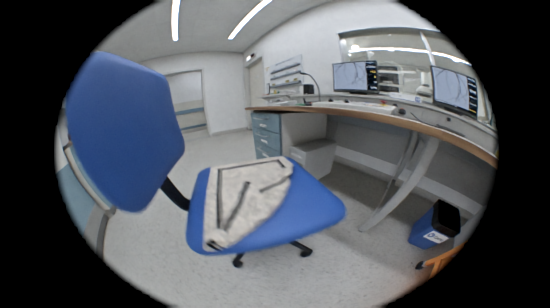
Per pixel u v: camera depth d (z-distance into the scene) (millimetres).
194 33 787
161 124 246
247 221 236
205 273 224
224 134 2899
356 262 272
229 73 2307
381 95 702
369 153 897
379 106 438
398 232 355
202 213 255
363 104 503
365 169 1076
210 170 471
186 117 3300
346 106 528
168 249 300
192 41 1035
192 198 313
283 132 797
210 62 1898
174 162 289
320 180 1051
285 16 688
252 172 465
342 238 463
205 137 2728
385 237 366
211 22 615
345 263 288
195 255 329
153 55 896
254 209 273
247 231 206
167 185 270
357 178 1020
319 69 1054
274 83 1711
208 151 1820
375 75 543
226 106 2695
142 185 130
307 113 848
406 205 542
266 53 1561
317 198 317
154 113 210
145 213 510
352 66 639
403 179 729
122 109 94
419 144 501
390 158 738
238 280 223
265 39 1379
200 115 3559
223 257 362
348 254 343
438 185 397
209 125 2656
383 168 903
